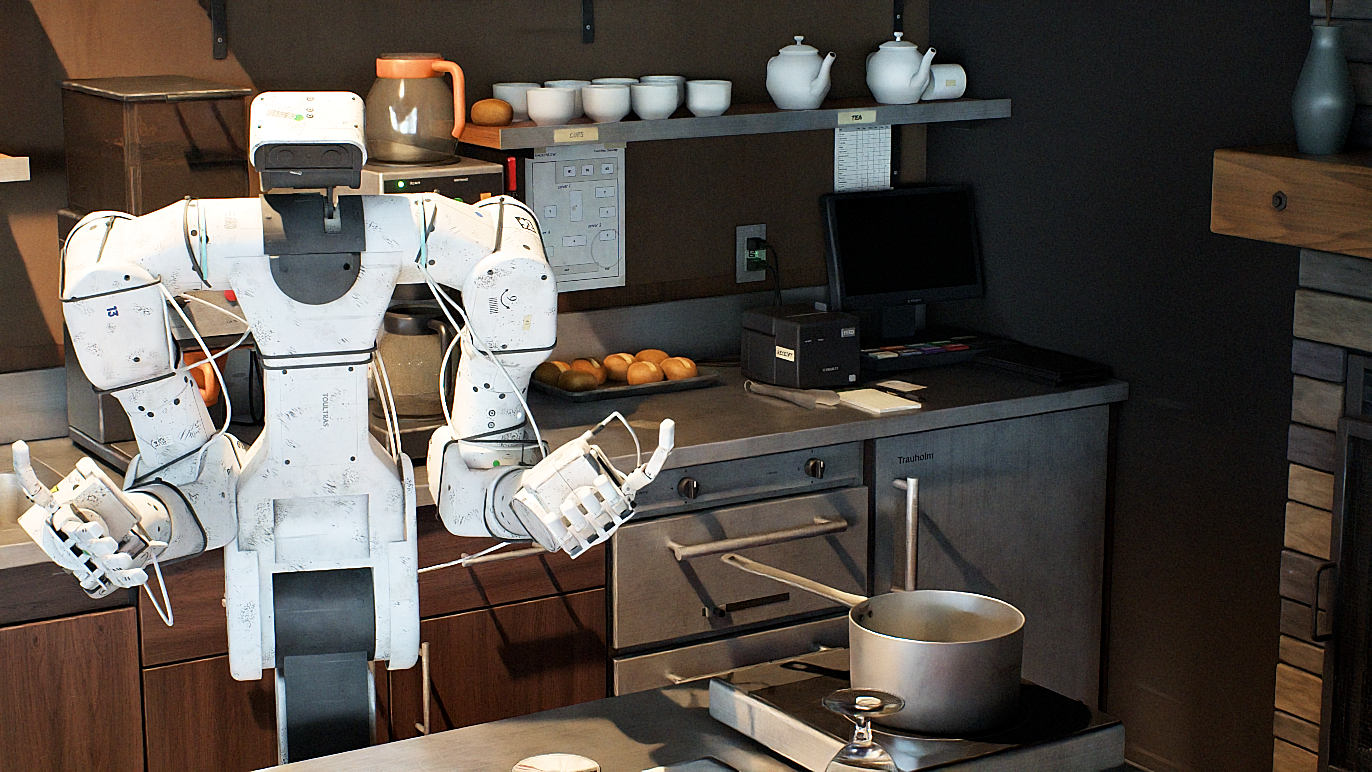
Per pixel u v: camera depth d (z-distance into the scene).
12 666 3.369
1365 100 3.298
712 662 4.027
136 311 2.561
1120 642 4.529
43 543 2.298
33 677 3.389
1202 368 4.256
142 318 2.567
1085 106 4.447
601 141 4.147
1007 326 4.715
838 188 4.773
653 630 3.950
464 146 4.308
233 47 4.040
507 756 2.503
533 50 4.350
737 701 2.537
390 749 2.524
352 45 4.157
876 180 4.821
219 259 2.569
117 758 3.480
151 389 2.645
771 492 4.058
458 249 2.627
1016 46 4.598
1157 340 4.349
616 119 4.205
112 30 3.923
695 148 4.576
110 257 2.552
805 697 2.505
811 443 4.048
